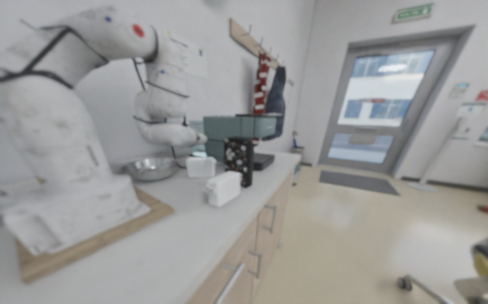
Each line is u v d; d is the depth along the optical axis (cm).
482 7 153.0
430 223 141.5
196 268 20.7
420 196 189.7
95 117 44.1
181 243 24.6
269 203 53.7
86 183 23.6
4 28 29.8
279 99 130.9
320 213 152.6
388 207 165.2
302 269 96.8
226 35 80.4
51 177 21.3
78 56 28.6
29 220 19.4
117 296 17.3
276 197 61.6
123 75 47.4
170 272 20.1
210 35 71.7
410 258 106.0
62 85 20.4
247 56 101.0
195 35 65.1
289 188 86.4
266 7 106.4
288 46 158.9
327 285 88.0
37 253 20.8
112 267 20.6
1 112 17.3
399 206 167.5
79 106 21.4
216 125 54.3
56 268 19.8
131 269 20.3
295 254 107.1
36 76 18.4
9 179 34.3
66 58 27.7
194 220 29.9
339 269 97.3
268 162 58.1
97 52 27.8
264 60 101.0
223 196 33.9
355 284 88.8
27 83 17.4
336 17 199.0
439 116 194.4
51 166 20.8
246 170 40.3
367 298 82.1
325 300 80.8
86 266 20.6
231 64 89.3
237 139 38.9
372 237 123.7
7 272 19.6
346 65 230.3
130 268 20.5
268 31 116.6
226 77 88.2
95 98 43.2
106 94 45.0
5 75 16.2
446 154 205.2
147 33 27.3
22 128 18.2
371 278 92.3
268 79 136.7
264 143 166.4
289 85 192.4
